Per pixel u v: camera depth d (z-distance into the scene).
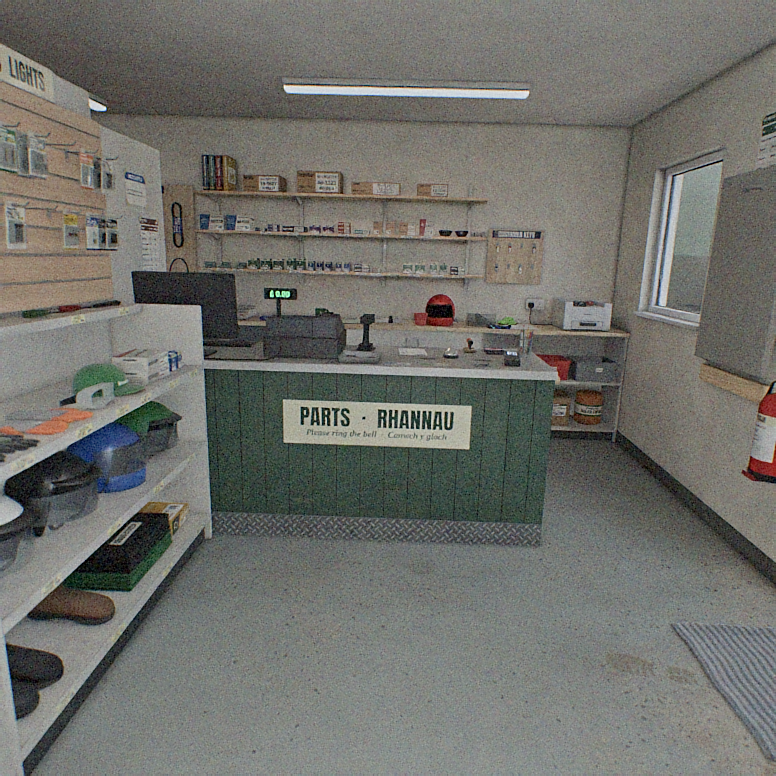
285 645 2.063
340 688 1.865
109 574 2.115
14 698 1.528
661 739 1.701
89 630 1.905
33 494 1.727
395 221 4.615
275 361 2.659
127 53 3.103
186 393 2.651
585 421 4.626
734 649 2.103
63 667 1.700
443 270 4.478
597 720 1.765
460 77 3.345
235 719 1.729
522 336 2.991
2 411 1.794
